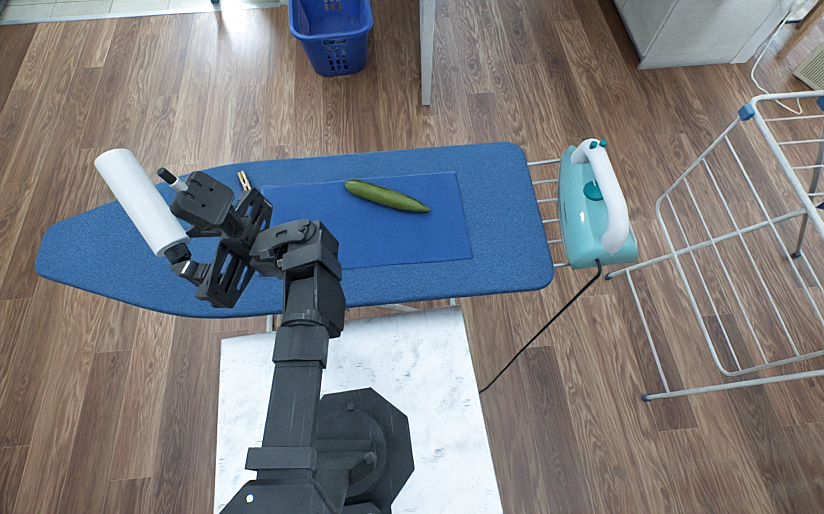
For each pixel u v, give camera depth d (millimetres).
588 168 786
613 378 1519
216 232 550
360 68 2154
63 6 2404
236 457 716
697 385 1508
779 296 1648
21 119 2048
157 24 2336
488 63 2196
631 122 2024
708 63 2180
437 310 825
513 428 1450
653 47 2054
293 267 424
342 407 741
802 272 1691
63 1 2423
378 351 792
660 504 1352
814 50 2016
